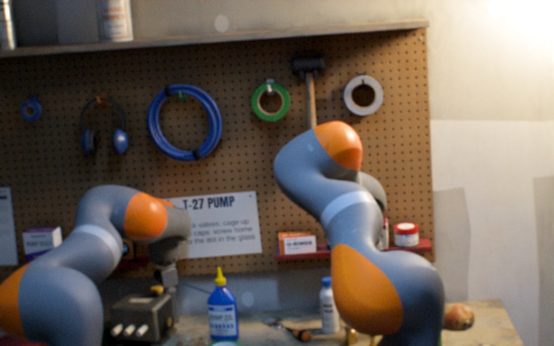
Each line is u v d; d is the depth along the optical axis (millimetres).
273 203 2833
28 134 2833
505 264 2855
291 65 2680
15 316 1948
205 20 2751
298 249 2770
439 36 2721
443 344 2561
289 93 2759
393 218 2821
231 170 2819
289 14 2733
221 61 2750
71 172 2850
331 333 2695
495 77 2737
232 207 2843
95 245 2139
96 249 2136
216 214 2851
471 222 2833
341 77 2739
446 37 2720
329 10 2724
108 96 2793
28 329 1951
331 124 2165
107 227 2208
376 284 1851
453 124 2773
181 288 2935
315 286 2907
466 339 2584
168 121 2798
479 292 2879
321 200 2058
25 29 2789
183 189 2841
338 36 2715
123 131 2762
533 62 2721
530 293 2870
